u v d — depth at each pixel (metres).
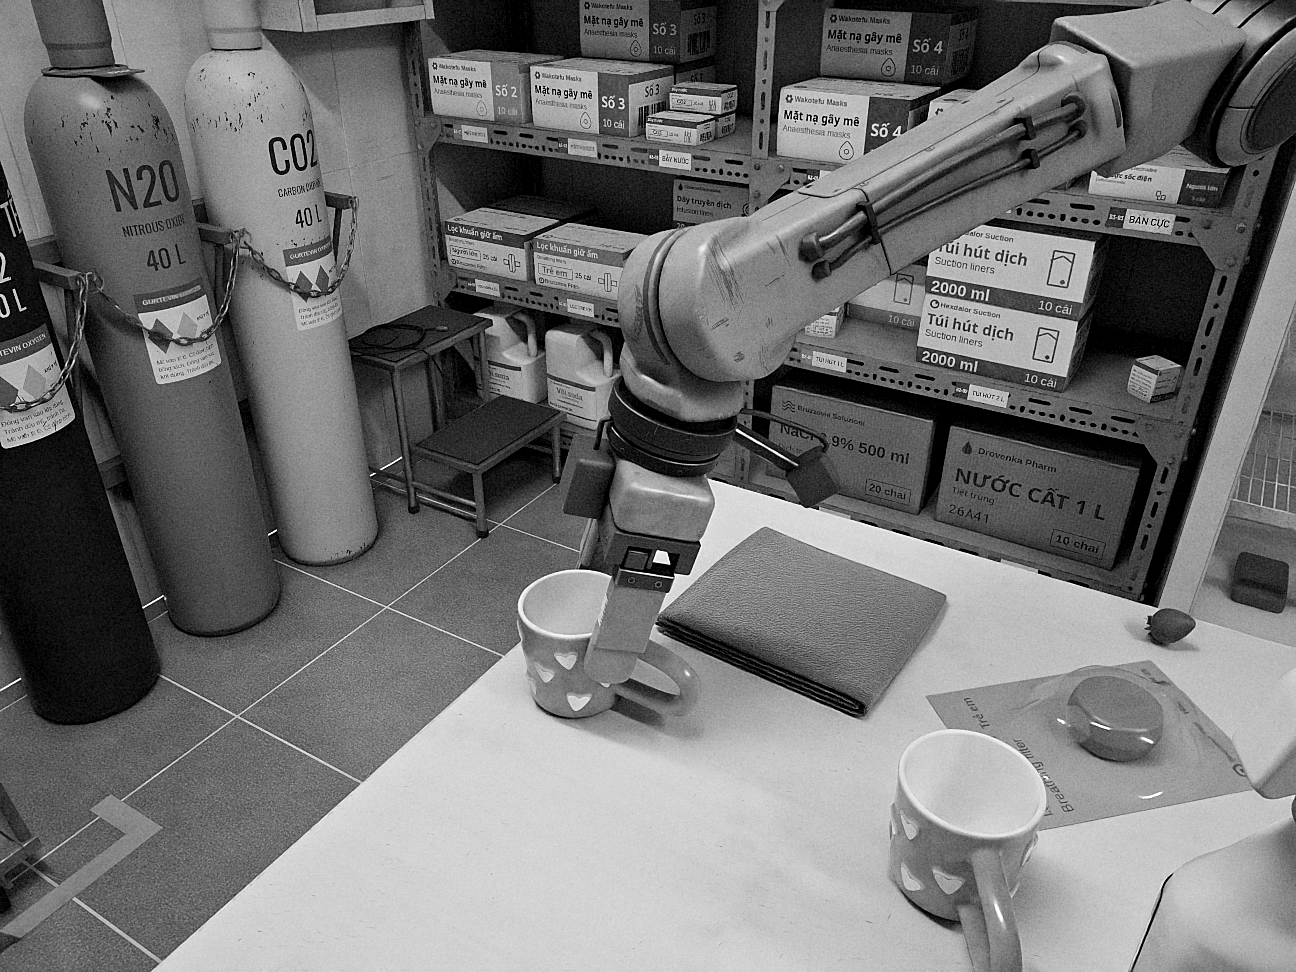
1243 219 1.625
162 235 1.691
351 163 2.350
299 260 1.960
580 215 2.620
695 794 0.547
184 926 1.487
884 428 2.194
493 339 2.656
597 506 0.537
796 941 0.469
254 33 1.816
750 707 0.607
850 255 0.475
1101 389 1.941
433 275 2.610
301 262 1.965
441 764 0.565
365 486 2.295
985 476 2.122
